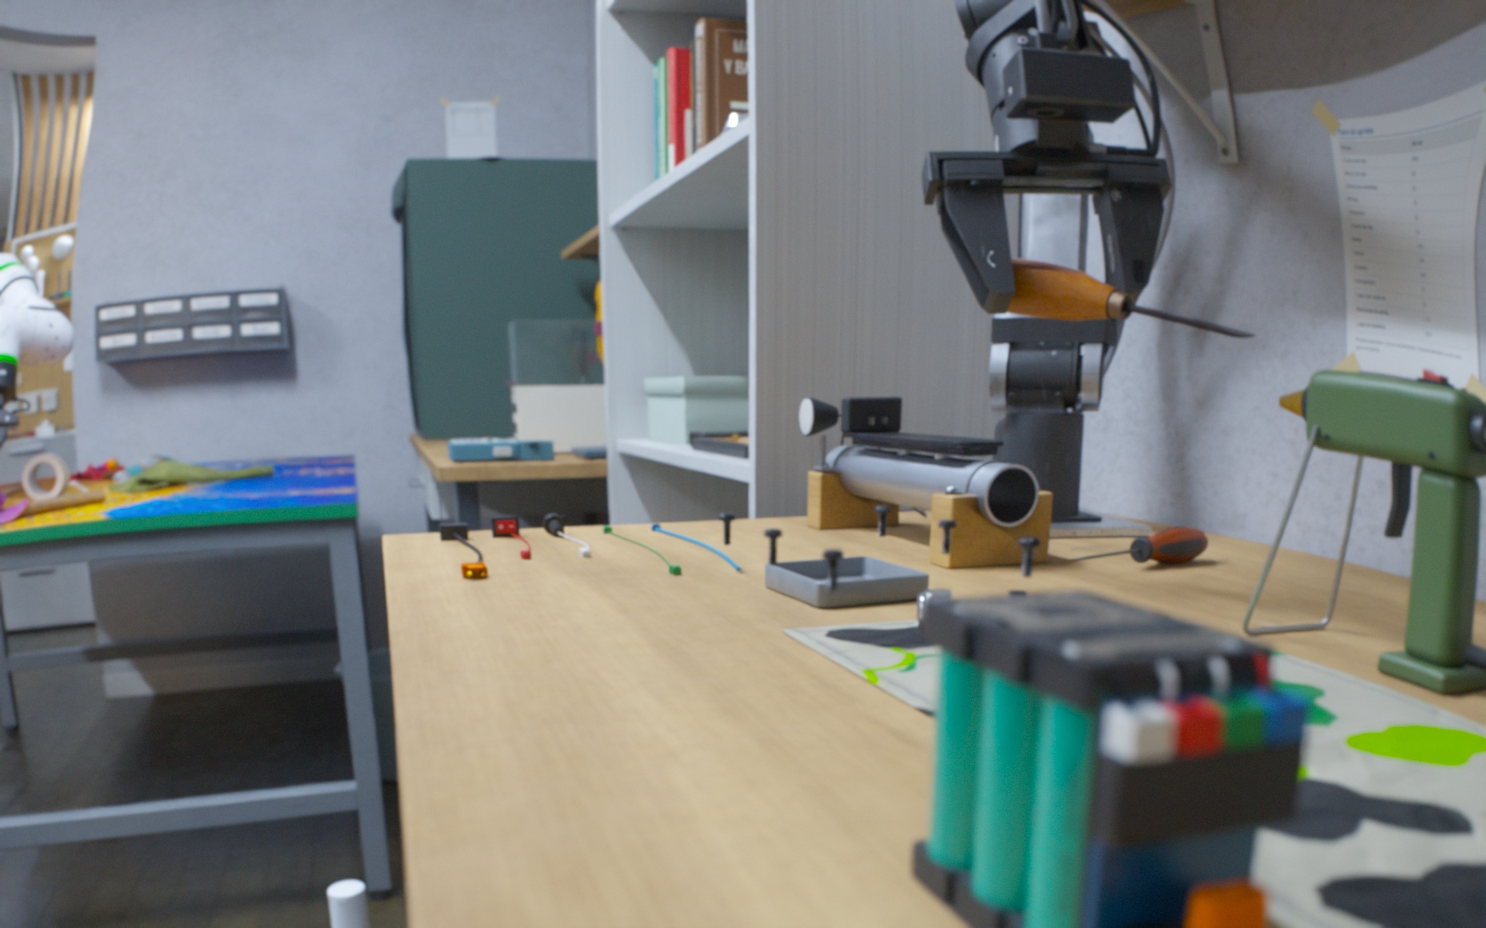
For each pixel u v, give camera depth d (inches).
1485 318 24.27
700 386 65.14
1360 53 26.12
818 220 43.93
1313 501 32.90
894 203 44.59
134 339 116.87
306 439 130.78
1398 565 29.85
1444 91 24.11
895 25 42.41
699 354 74.48
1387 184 26.48
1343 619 23.55
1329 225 29.79
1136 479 41.17
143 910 76.83
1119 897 8.53
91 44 110.02
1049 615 9.76
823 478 38.33
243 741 114.49
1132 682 8.21
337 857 85.65
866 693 18.09
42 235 168.52
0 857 85.15
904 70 43.09
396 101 122.64
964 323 46.90
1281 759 8.26
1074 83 21.70
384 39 119.74
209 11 110.99
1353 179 27.90
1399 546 29.71
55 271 171.89
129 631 130.87
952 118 44.22
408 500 136.07
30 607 171.78
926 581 25.67
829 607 24.98
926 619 10.43
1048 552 32.96
